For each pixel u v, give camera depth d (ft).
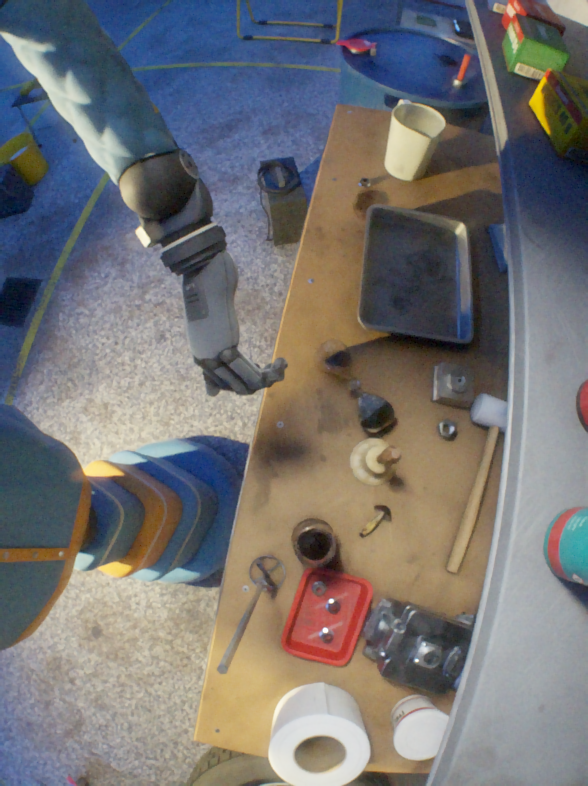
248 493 2.073
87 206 6.075
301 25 7.576
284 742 1.449
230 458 4.999
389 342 2.253
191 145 6.344
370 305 2.296
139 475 3.173
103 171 6.285
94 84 0.654
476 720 0.657
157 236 1.027
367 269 2.286
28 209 6.165
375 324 2.266
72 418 5.160
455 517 2.017
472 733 0.649
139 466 3.499
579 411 0.803
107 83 0.674
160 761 3.997
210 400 5.178
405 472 2.081
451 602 1.909
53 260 5.818
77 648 4.402
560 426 0.807
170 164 0.875
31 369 5.355
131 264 5.719
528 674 0.677
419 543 1.991
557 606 0.712
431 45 3.170
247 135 6.363
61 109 0.700
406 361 2.225
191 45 7.431
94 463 2.976
